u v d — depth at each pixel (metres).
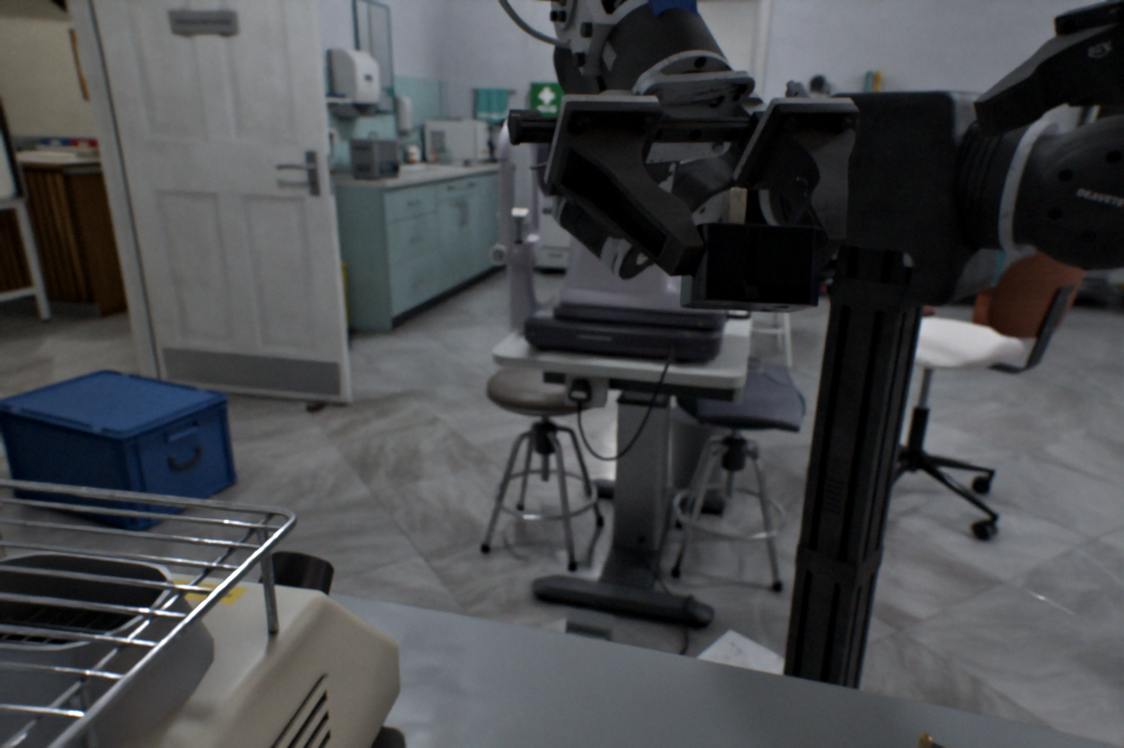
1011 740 0.450
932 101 0.580
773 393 1.981
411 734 0.443
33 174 4.449
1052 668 1.817
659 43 0.352
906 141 0.598
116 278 4.794
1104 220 0.530
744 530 2.376
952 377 3.835
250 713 0.290
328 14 4.553
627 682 0.485
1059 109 5.265
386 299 4.399
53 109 6.894
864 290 0.675
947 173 0.586
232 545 0.284
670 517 2.402
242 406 3.328
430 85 5.947
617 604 1.949
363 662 0.391
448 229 5.100
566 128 0.318
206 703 0.282
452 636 0.525
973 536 2.374
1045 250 0.564
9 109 7.009
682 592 2.061
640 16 0.364
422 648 0.513
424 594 2.035
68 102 6.832
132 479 2.286
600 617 1.672
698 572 2.152
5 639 0.311
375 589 2.056
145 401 2.492
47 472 2.442
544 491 2.597
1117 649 1.894
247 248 3.215
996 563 2.233
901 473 2.472
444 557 2.204
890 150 0.608
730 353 1.582
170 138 3.134
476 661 0.501
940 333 2.380
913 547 2.305
